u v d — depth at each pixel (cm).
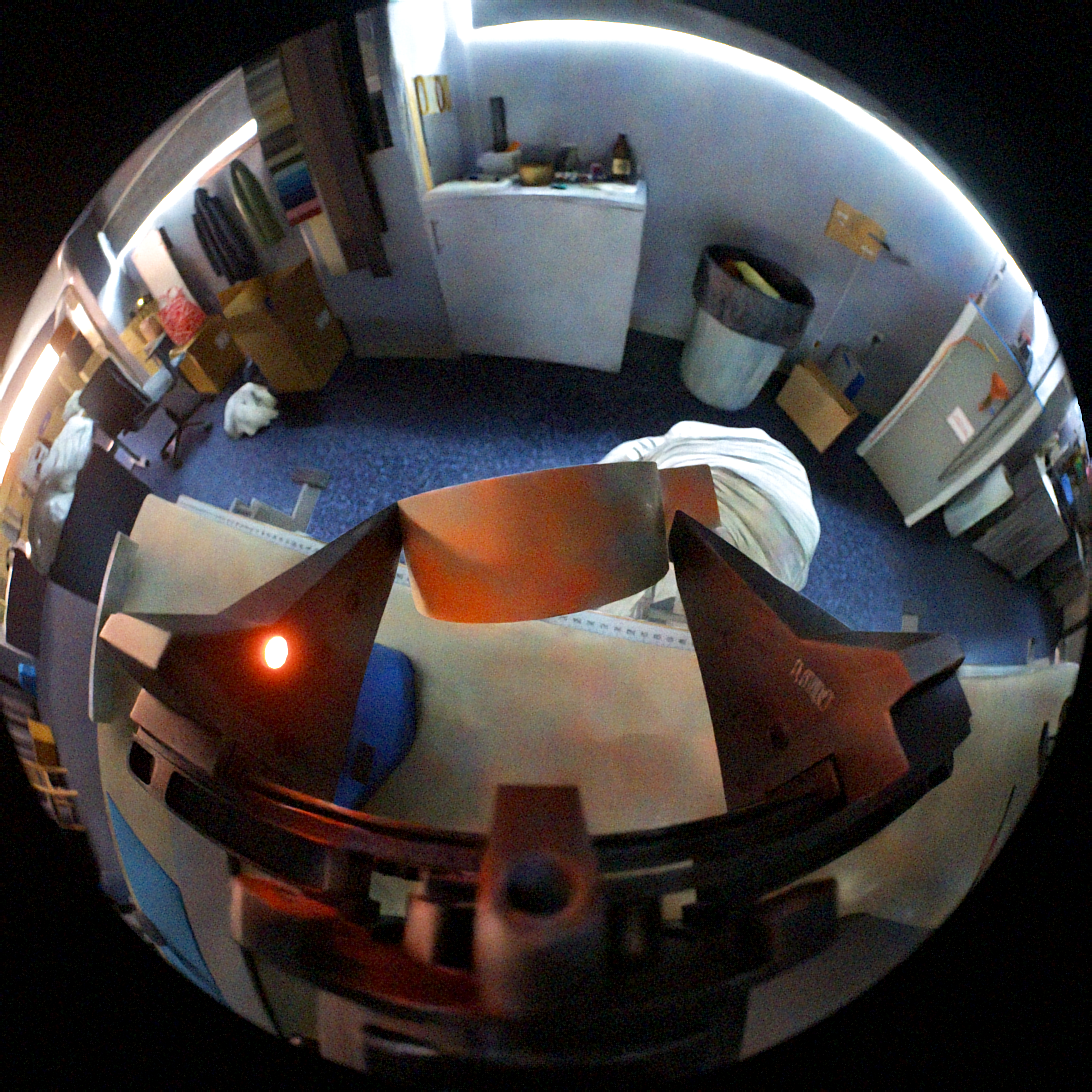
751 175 61.5
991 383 32.8
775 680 5.6
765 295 75.1
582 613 25.8
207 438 143.1
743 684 6.7
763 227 80.2
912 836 9.7
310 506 43.1
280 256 124.5
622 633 25.2
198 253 103.2
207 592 21.5
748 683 6.5
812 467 119.1
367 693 16.6
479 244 89.4
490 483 7.9
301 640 5.9
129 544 22.1
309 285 110.3
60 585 57.8
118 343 122.1
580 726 17.9
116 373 67.0
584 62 33.9
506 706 18.5
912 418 80.6
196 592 21.5
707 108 41.2
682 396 132.7
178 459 135.1
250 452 134.3
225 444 138.9
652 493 9.4
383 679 16.9
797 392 118.1
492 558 8.1
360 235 82.7
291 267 103.5
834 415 105.6
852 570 102.0
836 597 98.9
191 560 22.6
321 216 75.0
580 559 8.1
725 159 59.9
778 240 82.2
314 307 119.9
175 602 21.2
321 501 120.8
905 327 78.4
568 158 74.3
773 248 86.6
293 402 144.0
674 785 16.2
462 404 134.1
